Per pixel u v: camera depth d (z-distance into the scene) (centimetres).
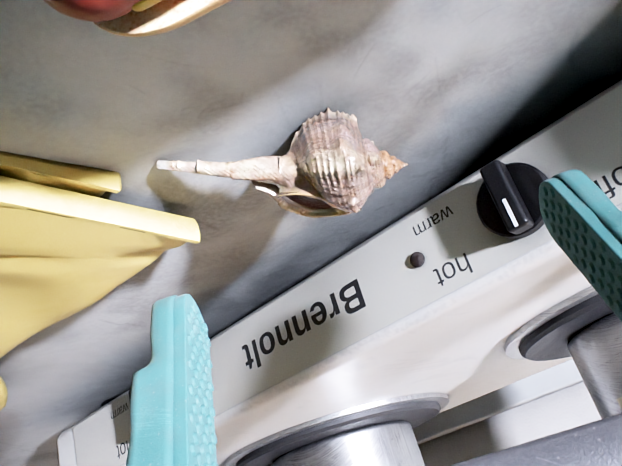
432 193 30.7
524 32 21.6
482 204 25.3
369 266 29.3
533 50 22.7
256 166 22.1
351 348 29.4
